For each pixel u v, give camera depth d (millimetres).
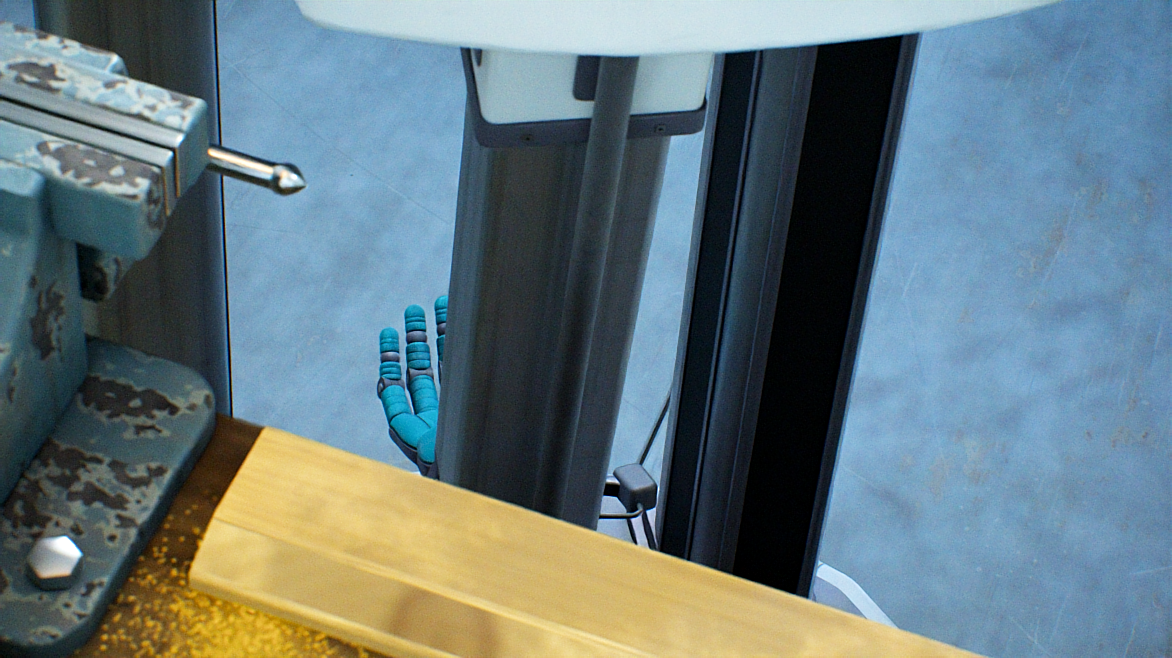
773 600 929
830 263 1478
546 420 1297
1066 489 2175
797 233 1455
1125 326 2299
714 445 1596
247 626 927
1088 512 2161
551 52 975
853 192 1442
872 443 2195
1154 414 2235
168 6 1257
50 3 1252
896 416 2216
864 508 2150
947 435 2206
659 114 1150
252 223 2317
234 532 936
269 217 2323
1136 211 2393
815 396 1556
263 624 928
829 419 1572
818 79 1378
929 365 2256
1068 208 2391
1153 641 2080
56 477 948
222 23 2484
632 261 1253
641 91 1136
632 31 969
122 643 920
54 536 930
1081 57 2526
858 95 1392
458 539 938
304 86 2435
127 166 894
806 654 915
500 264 1239
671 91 1139
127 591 935
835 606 1766
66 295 934
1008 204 2389
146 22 1261
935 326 2286
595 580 930
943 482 2172
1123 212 2392
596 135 1112
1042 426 2219
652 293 2291
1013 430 2214
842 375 1546
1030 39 2538
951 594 2098
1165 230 2380
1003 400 2235
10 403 914
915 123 2452
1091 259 2350
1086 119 2469
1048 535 2143
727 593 930
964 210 2381
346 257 2297
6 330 902
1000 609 2091
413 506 947
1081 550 2135
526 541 939
